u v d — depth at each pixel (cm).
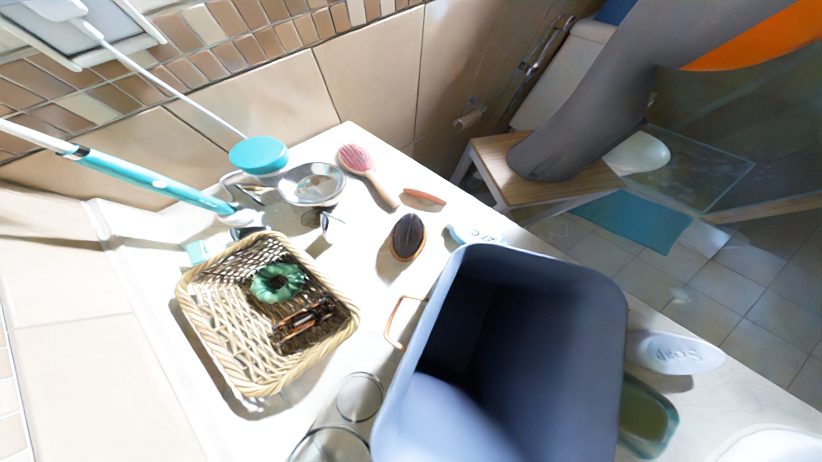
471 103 61.7
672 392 20.9
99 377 14.8
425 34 35.3
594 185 53.4
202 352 20.1
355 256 28.7
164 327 19.6
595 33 56.4
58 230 21.3
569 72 66.8
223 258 22.5
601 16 55.5
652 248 108.5
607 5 53.5
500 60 53.8
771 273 101.5
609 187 52.9
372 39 30.9
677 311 96.7
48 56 17.2
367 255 28.7
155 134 25.5
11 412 11.3
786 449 17.6
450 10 34.3
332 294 26.1
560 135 43.2
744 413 20.0
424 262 27.9
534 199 52.5
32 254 18.0
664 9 24.7
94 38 16.6
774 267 102.6
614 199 122.2
